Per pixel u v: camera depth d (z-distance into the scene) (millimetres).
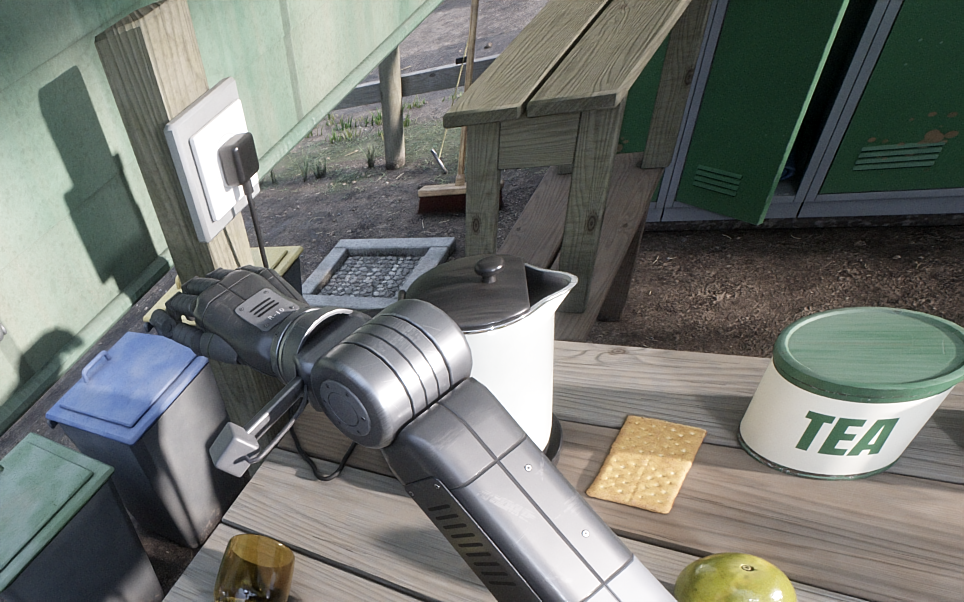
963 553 439
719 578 430
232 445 350
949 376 422
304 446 772
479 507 309
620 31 936
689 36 1178
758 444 533
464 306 505
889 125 1387
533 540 304
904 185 1442
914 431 463
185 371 1387
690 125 1597
